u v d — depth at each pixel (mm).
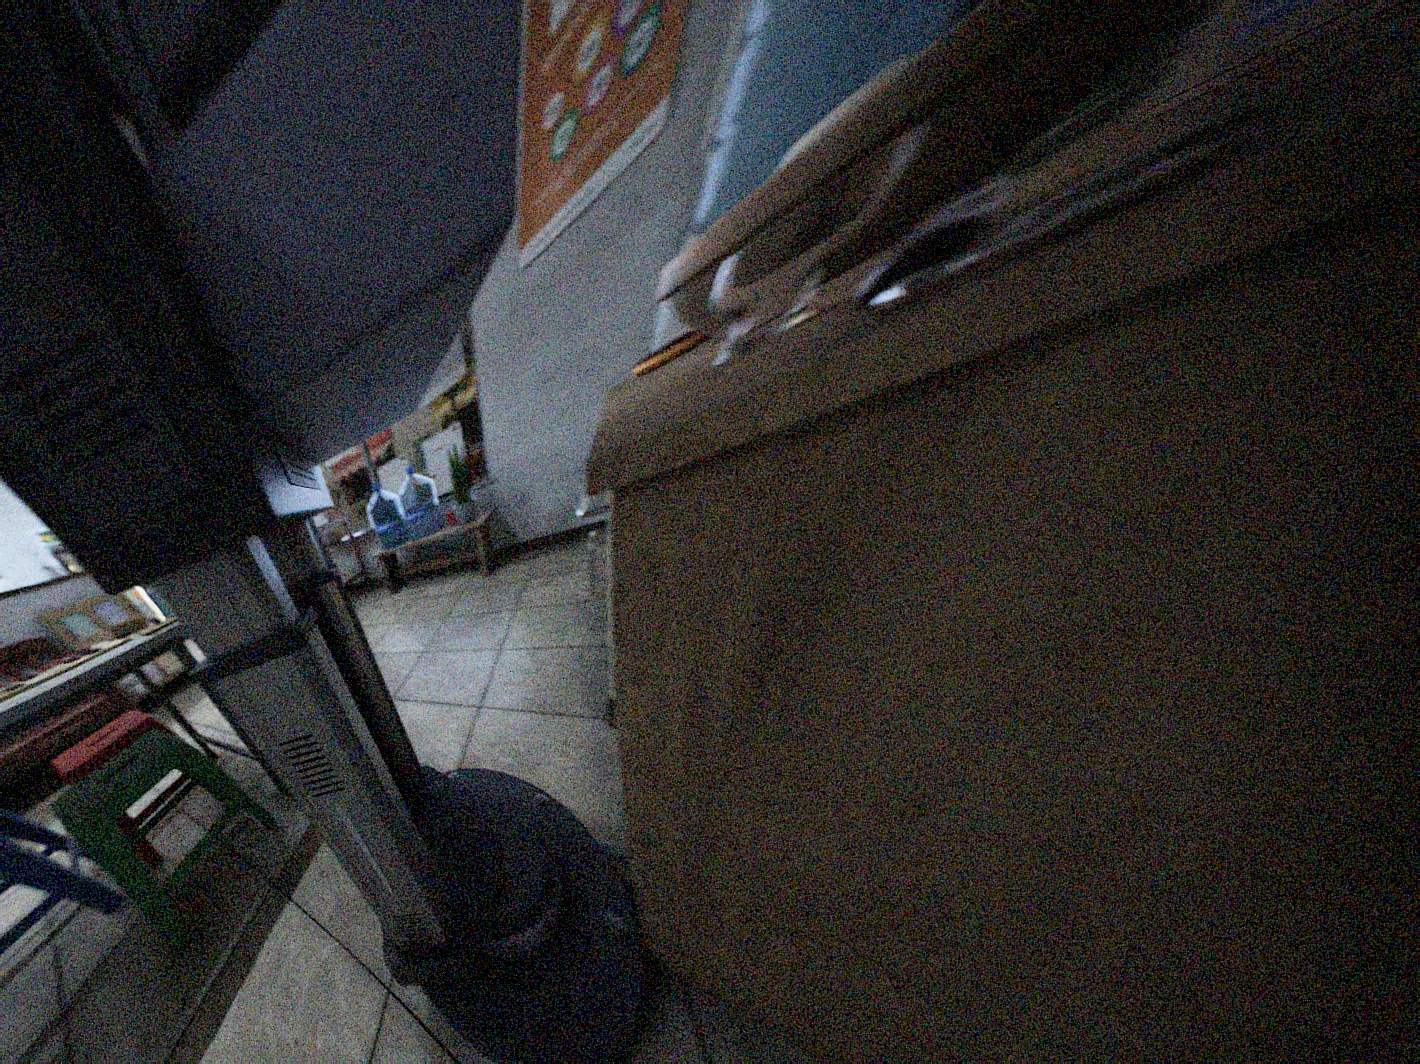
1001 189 212
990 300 163
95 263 157
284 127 177
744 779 307
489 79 171
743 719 279
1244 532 181
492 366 1917
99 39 327
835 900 336
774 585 228
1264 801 219
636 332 1640
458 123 174
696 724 298
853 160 436
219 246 192
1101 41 413
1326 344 162
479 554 2139
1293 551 181
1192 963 266
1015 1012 326
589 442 1879
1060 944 286
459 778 759
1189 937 259
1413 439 167
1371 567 180
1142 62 542
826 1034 439
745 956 433
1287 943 246
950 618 212
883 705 242
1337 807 214
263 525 203
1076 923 275
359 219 185
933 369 172
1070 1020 313
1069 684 214
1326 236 155
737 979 463
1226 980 265
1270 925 244
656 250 1539
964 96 416
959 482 189
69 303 162
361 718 373
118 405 177
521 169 1610
